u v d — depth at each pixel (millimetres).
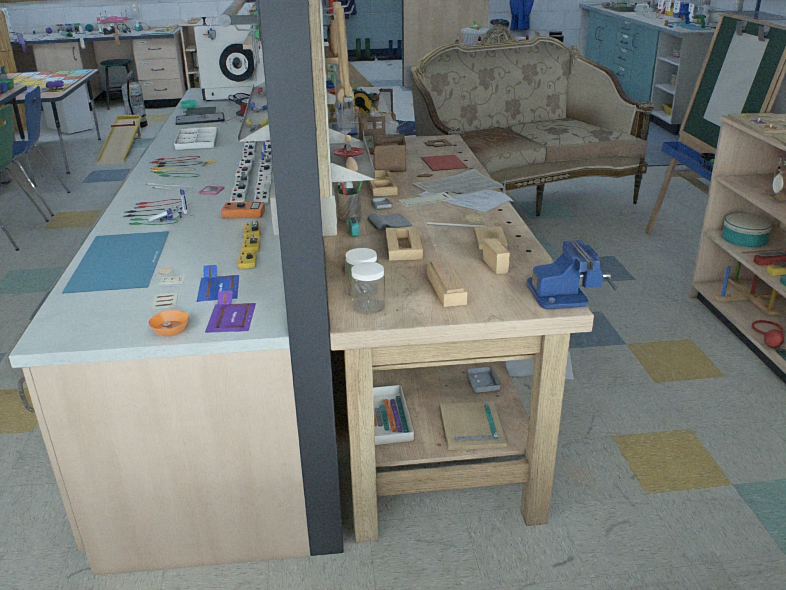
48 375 1762
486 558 2125
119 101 7812
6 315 3506
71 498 1944
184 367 1795
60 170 5610
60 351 1741
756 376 2941
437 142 3329
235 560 2115
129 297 1991
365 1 9773
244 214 2505
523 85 4671
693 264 3904
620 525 2230
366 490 2092
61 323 1865
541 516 2222
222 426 1890
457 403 2374
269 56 1481
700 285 3486
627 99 4562
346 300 1955
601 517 2262
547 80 4747
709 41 5892
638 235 4271
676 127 6209
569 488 2382
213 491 1986
